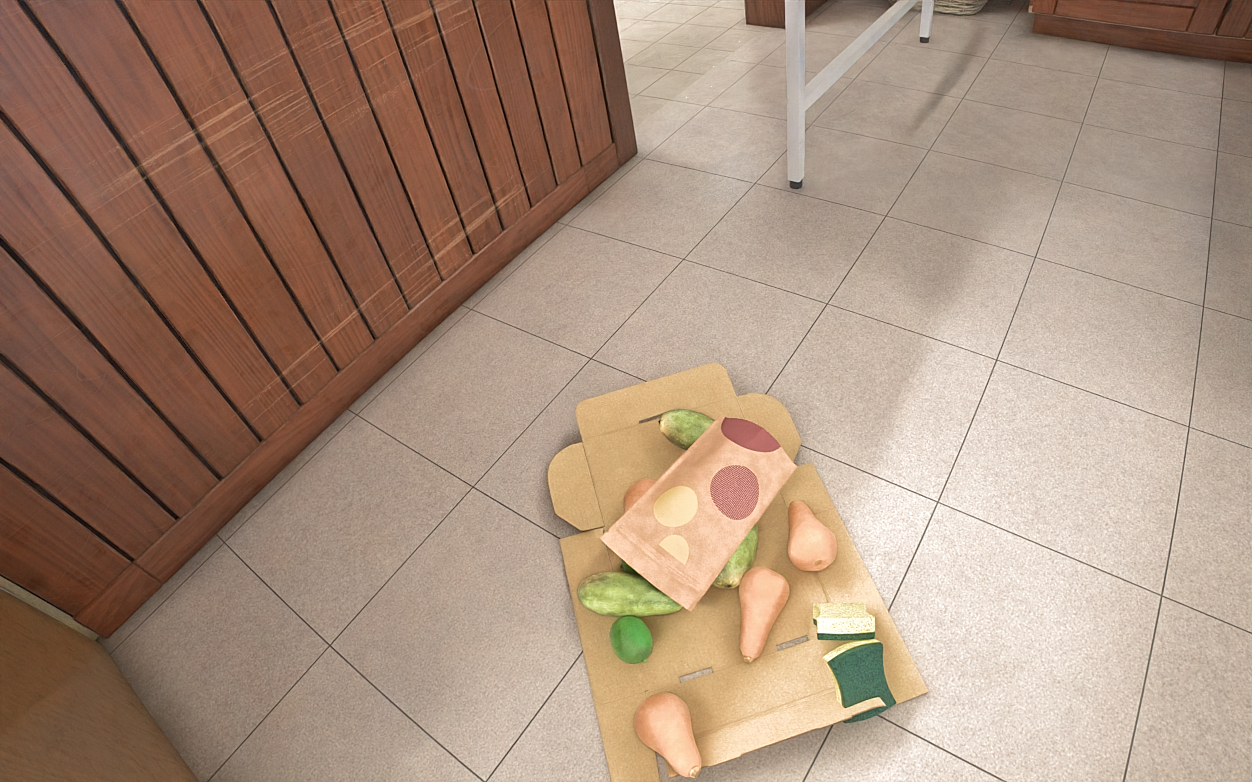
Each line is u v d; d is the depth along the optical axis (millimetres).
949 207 1458
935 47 2053
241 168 963
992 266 1308
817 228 1465
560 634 928
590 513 1039
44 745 605
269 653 960
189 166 898
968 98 1794
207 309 994
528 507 1081
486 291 1479
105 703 810
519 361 1312
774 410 1102
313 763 841
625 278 1438
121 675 953
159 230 893
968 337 1189
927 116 1747
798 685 830
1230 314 1131
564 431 1177
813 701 806
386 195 1204
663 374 1235
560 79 1463
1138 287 1212
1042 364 1121
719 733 798
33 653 763
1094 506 928
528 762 814
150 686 943
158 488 1013
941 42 2076
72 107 755
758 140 1761
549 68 1424
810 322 1271
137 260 882
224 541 1115
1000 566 894
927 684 807
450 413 1245
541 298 1433
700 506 916
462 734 848
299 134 1022
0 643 715
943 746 754
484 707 870
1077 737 731
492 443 1182
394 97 1142
